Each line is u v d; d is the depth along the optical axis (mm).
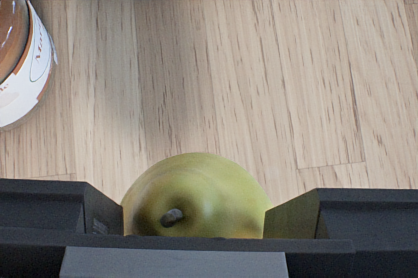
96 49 373
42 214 132
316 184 357
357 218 135
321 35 375
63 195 135
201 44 374
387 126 364
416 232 131
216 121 365
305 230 152
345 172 359
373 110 366
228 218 212
